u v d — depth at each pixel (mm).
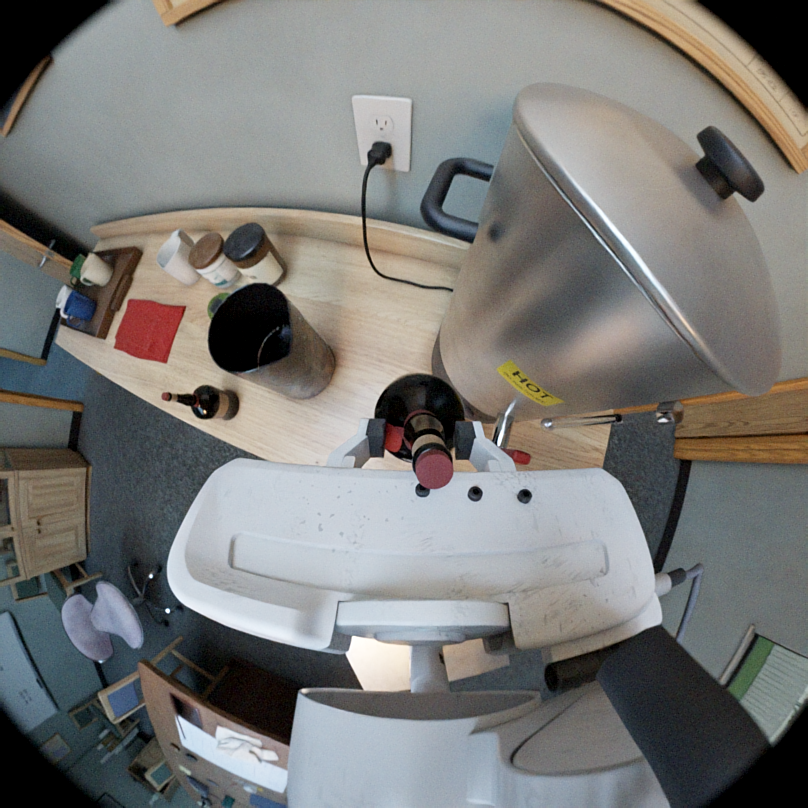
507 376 198
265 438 451
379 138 258
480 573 77
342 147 286
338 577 76
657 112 88
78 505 1079
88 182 257
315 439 451
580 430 455
